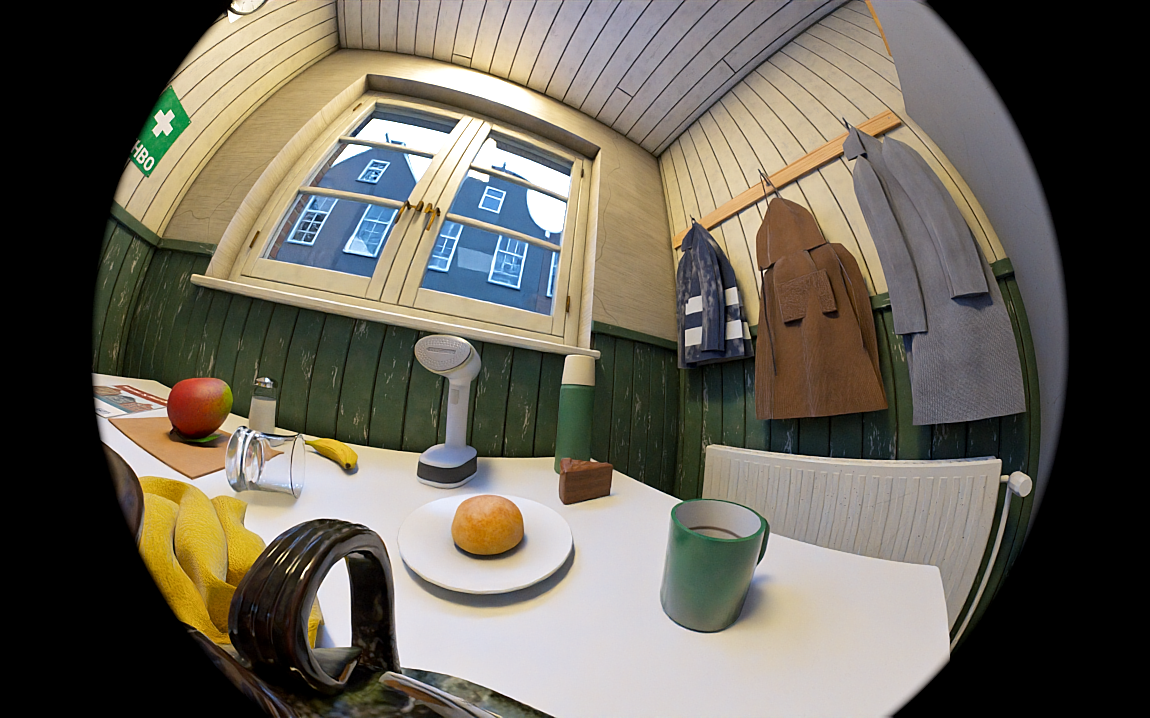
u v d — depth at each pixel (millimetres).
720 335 736
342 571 97
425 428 524
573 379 538
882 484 246
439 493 308
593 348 823
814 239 483
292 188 428
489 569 162
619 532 263
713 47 587
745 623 90
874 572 73
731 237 847
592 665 75
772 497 480
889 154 215
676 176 1204
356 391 452
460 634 86
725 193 878
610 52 727
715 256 790
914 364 237
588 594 148
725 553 110
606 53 734
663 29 560
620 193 1073
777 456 511
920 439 217
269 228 387
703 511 181
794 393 500
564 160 1100
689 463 859
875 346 338
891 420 298
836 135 395
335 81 406
